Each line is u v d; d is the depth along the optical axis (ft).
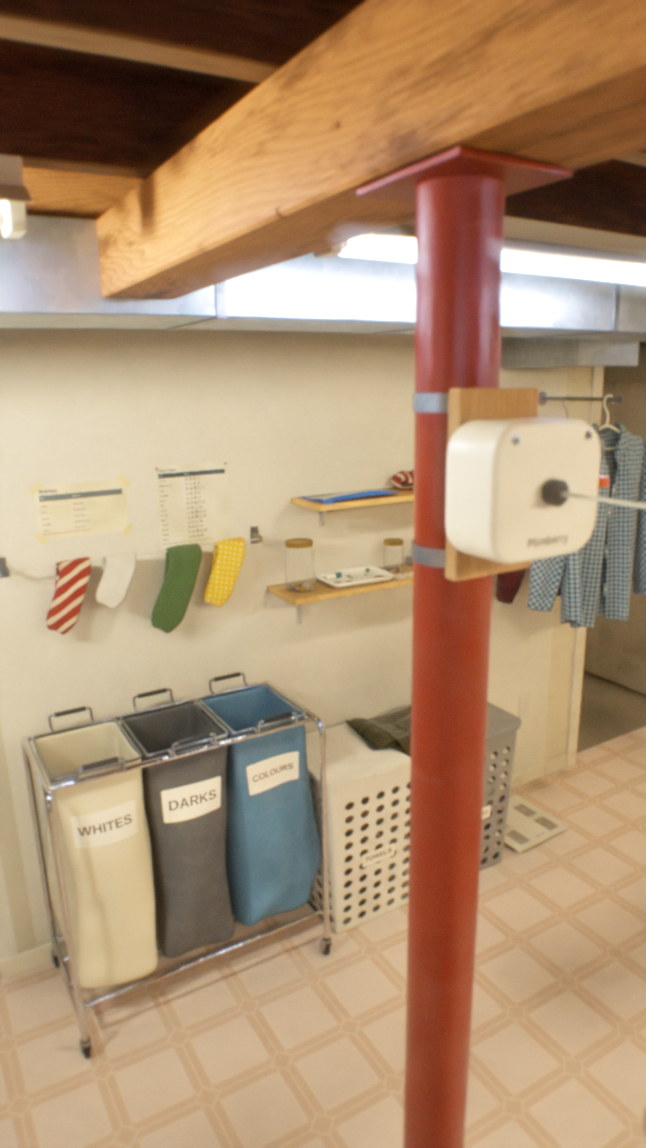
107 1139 5.780
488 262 1.958
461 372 2.014
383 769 7.716
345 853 7.796
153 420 7.133
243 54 2.260
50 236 4.228
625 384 13.444
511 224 4.526
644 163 3.389
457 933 2.475
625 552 9.255
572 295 6.409
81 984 6.619
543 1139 5.714
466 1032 2.630
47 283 4.275
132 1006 7.132
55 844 5.923
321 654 8.715
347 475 8.388
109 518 7.100
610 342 8.264
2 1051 6.602
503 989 7.259
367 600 8.896
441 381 2.035
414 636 2.303
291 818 7.427
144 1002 7.181
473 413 1.955
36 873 7.460
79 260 4.337
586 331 6.734
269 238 2.803
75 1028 6.869
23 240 4.161
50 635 7.050
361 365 8.185
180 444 7.320
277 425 7.816
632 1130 5.747
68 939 6.155
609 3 1.282
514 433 1.785
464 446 1.865
